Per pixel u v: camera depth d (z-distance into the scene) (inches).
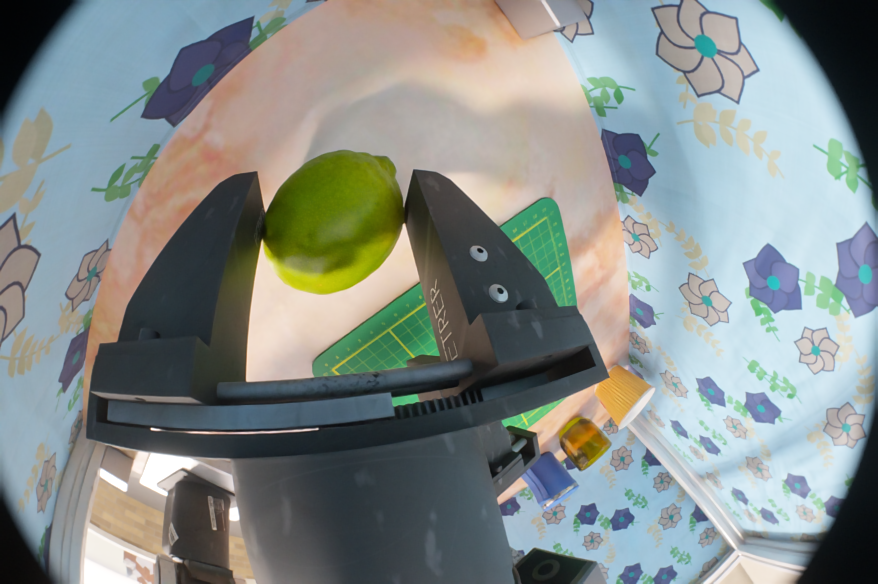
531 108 5.37
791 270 2.04
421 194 3.66
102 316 3.70
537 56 4.61
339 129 4.46
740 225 3.39
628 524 13.86
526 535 18.95
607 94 4.79
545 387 2.40
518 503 21.81
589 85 5.04
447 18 3.67
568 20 3.06
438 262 3.26
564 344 2.43
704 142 3.14
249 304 3.06
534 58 4.63
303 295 5.89
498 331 2.33
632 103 4.33
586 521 16.61
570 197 7.11
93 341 3.71
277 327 6.01
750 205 2.77
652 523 12.36
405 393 2.73
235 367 2.37
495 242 3.41
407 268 6.50
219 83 2.99
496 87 4.88
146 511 40.35
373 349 7.18
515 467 5.01
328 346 6.78
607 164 6.97
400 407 2.71
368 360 7.30
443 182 3.92
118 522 25.84
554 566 2.70
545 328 2.48
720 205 3.77
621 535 13.55
